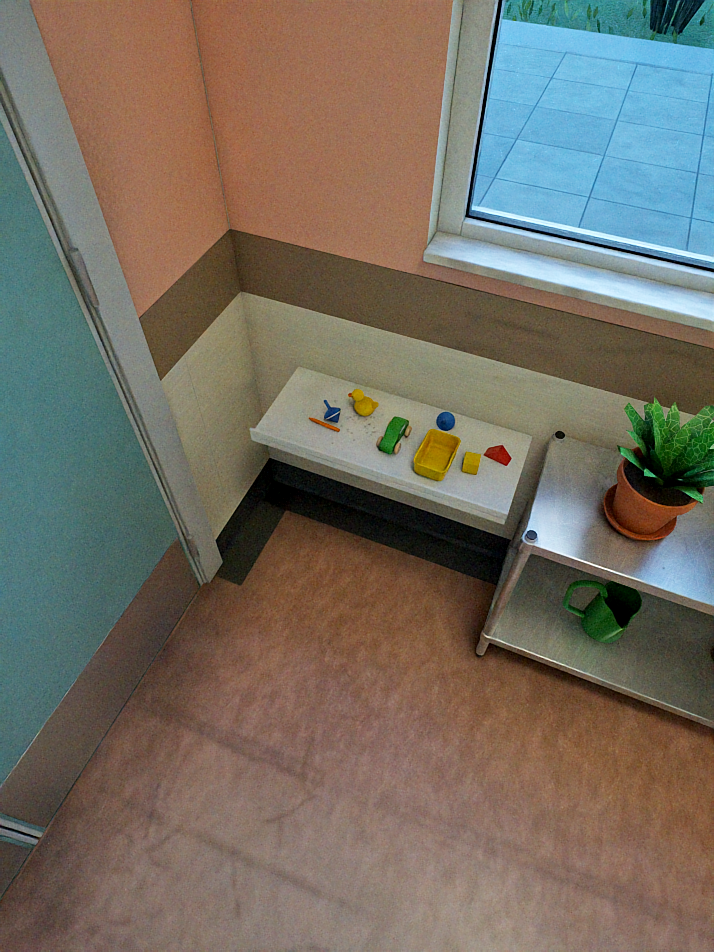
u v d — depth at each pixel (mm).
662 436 1098
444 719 1566
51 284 923
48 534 1093
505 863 1374
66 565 1168
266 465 1954
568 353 1226
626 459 1162
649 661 1511
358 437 1425
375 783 1472
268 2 961
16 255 850
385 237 1194
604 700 1599
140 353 1153
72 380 1028
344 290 1330
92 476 1157
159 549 1485
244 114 1117
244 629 1710
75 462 1100
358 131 1058
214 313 1376
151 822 1417
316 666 1648
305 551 1867
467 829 1414
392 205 1138
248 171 1204
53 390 995
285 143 1129
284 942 1283
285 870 1362
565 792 1464
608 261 1116
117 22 883
